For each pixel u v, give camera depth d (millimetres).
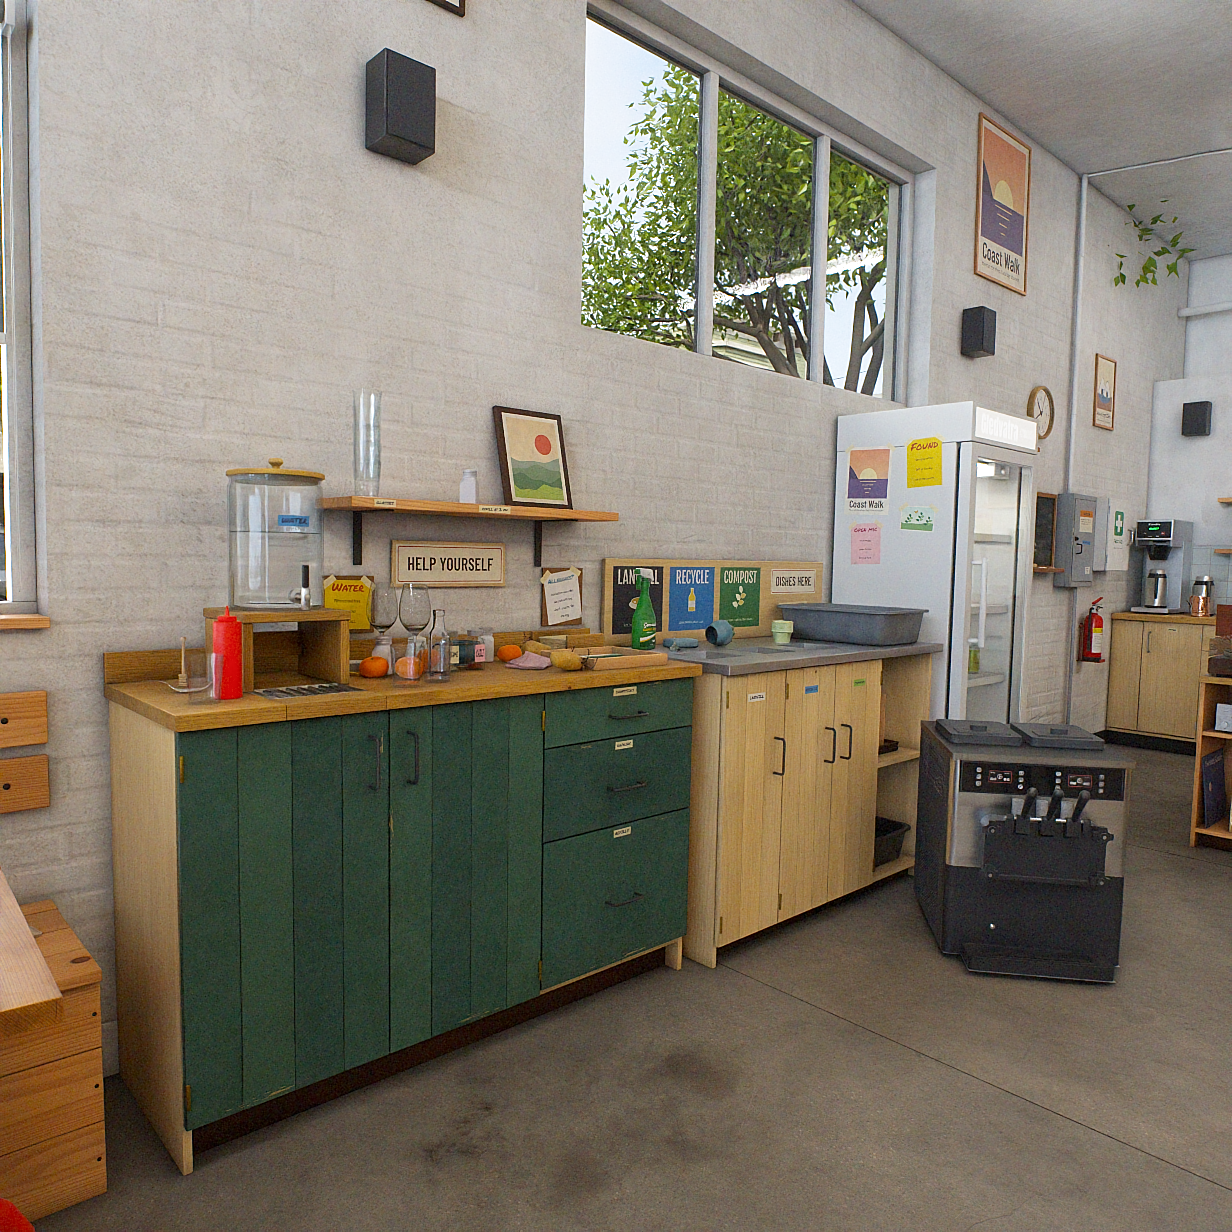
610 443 3015
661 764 2566
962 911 2794
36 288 1942
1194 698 5851
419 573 2547
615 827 2461
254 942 1807
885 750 3433
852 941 2928
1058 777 2719
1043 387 5152
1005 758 2731
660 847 2586
